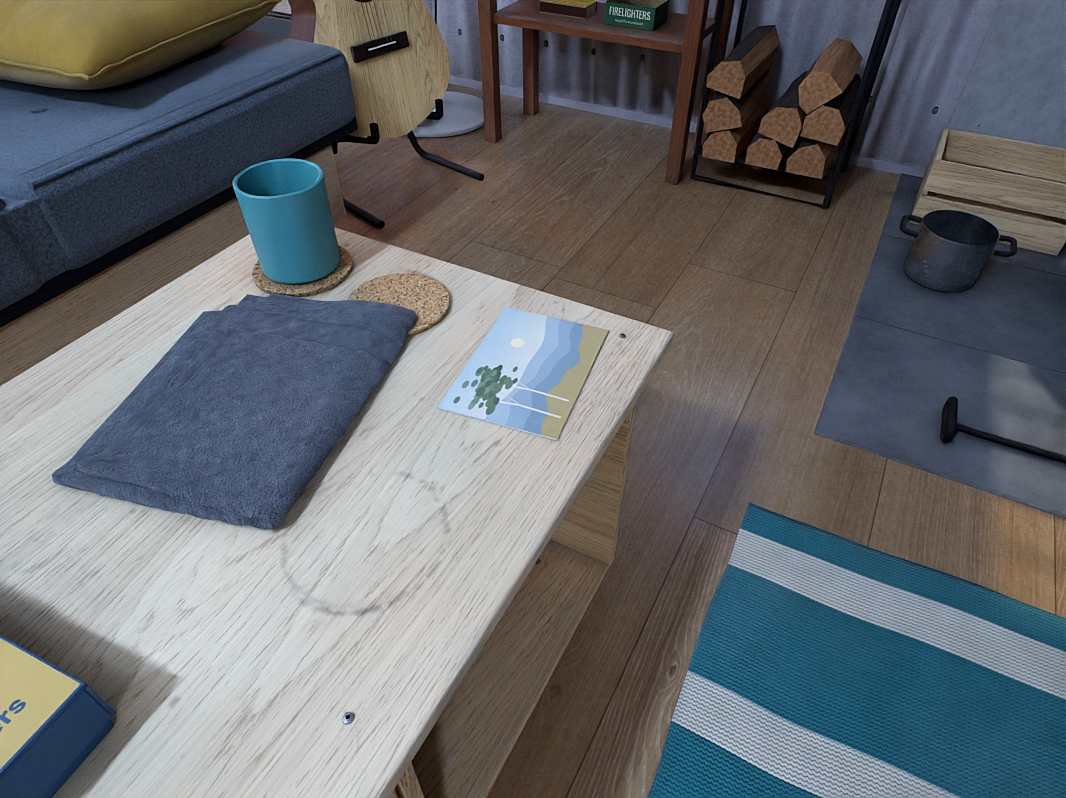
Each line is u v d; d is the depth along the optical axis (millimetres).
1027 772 730
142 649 411
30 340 922
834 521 972
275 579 445
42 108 965
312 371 569
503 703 745
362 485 502
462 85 2217
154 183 952
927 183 1504
